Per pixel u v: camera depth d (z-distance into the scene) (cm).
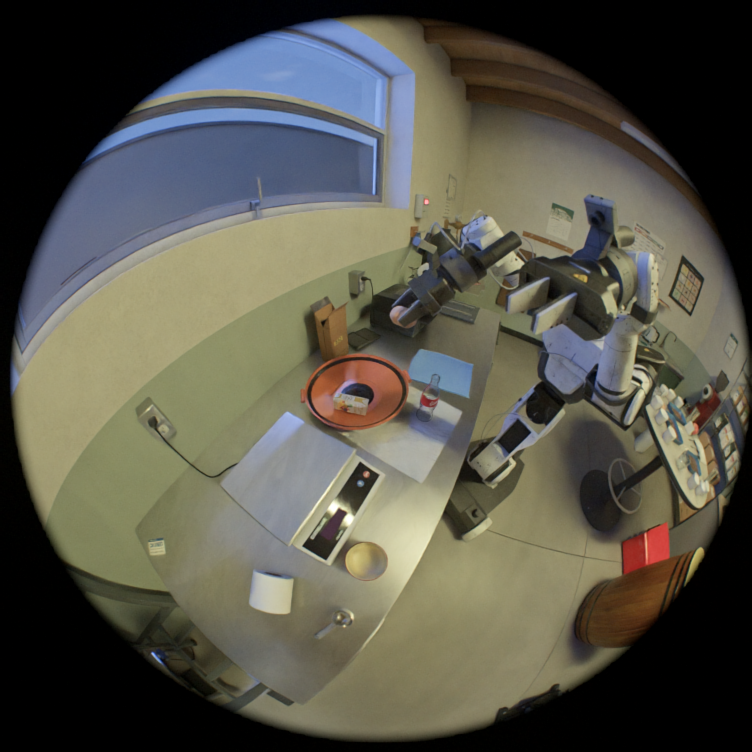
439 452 58.3
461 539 107.3
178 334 38.1
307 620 26.0
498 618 64.9
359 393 71.4
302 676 13.8
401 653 54.8
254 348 61.9
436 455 57.7
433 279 40.0
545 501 118.5
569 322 17.1
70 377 13.7
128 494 28.7
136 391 31.0
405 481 52.4
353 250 84.2
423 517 45.4
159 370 35.9
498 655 43.5
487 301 270.0
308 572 34.7
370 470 49.4
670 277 88.3
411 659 51.2
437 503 47.9
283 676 12.5
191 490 43.7
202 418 51.3
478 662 42.8
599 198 9.6
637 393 22.4
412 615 73.9
